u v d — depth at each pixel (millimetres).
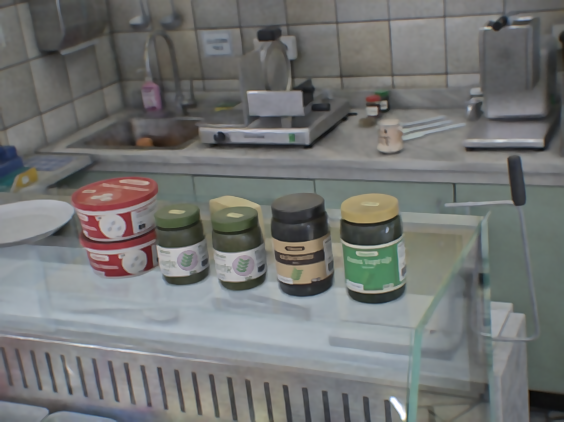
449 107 3276
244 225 1232
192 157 3091
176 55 3687
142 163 3214
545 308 2782
